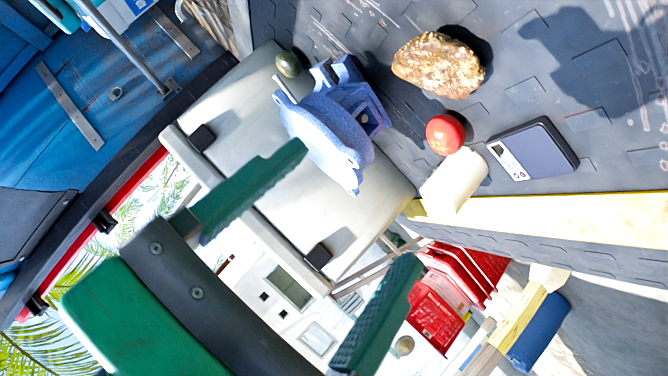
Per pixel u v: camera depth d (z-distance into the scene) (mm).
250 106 715
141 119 1092
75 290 76
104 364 73
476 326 5410
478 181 473
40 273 960
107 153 1059
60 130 1018
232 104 707
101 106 1059
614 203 299
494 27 281
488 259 2223
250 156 710
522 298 1459
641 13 157
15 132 971
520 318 1386
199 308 92
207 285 97
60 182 1012
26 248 883
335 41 540
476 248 875
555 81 269
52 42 1015
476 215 623
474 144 461
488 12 272
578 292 1822
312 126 410
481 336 4146
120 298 82
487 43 304
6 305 897
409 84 477
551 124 309
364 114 469
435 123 432
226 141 700
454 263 2134
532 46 262
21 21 798
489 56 315
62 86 1024
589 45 213
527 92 308
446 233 909
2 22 729
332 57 594
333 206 743
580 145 297
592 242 386
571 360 2845
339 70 540
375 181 766
